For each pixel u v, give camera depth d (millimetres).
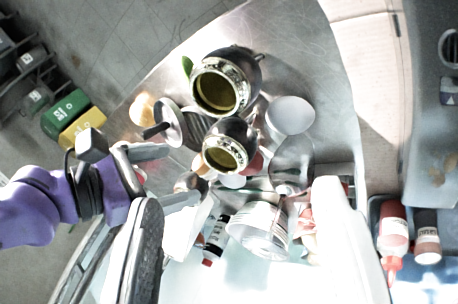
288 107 253
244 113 351
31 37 919
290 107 252
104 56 1171
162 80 345
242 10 188
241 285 3666
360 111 241
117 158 230
